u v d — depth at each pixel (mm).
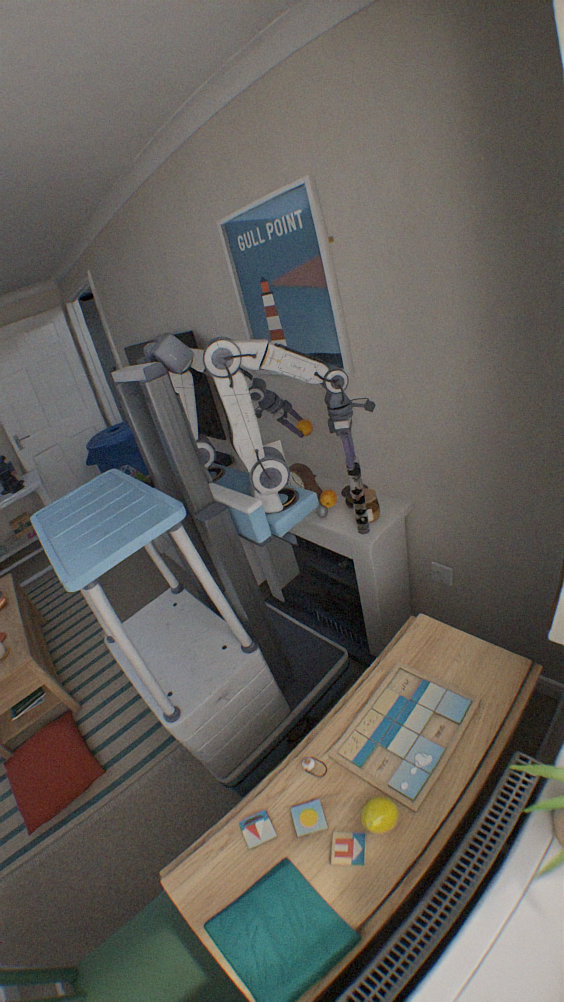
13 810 1096
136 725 1487
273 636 1208
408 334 990
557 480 871
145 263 1749
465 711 635
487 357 862
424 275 866
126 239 1767
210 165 1124
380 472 1337
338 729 685
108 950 453
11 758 1264
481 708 641
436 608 1471
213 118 993
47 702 1518
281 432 1641
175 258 1551
